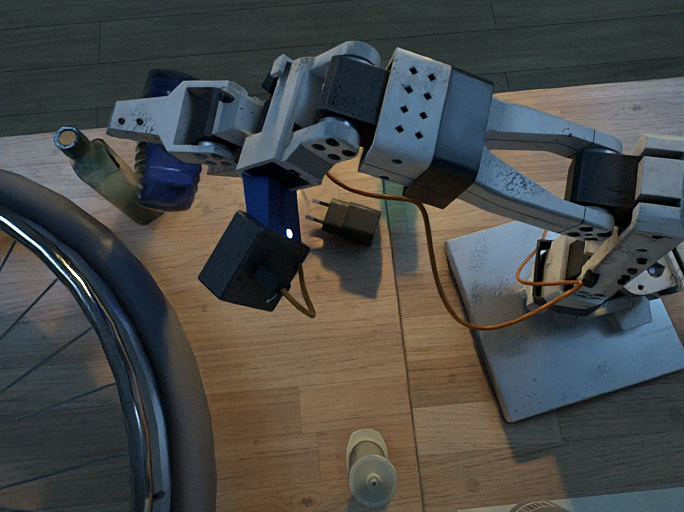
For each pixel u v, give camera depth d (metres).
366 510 0.454
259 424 0.473
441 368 0.485
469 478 0.460
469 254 0.496
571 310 0.402
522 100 0.557
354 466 0.335
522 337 0.475
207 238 0.520
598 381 0.465
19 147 0.547
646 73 1.543
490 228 0.503
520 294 0.485
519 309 0.482
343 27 1.593
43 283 0.509
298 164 0.246
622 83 0.562
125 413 0.371
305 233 0.520
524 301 0.484
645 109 0.553
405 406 0.476
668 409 0.474
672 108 0.554
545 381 0.465
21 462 0.466
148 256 0.515
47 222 0.442
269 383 0.483
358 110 0.229
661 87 0.560
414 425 0.473
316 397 0.479
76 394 0.481
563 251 0.381
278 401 0.478
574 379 0.465
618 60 1.555
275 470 0.463
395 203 0.528
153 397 0.410
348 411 0.476
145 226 0.524
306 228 0.522
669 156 0.248
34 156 0.545
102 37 1.590
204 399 0.415
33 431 0.473
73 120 1.517
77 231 0.437
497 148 0.268
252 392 0.481
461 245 0.498
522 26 1.589
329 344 0.492
